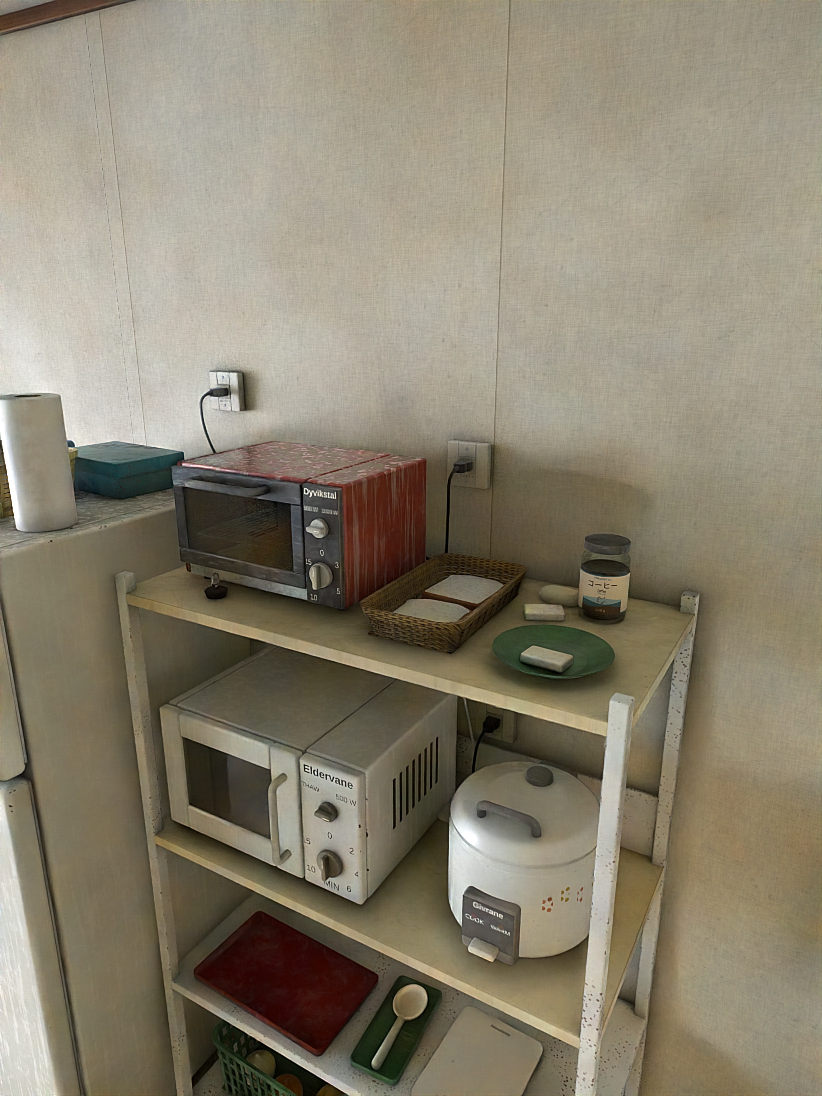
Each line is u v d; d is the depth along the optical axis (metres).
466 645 1.122
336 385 1.519
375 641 1.134
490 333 1.328
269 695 1.451
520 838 1.128
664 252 1.155
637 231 1.167
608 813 0.949
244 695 1.451
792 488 1.152
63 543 1.294
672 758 1.326
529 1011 1.108
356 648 1.110
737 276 1.115
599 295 1.219
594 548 1.170
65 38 1.633
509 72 1.200
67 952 1.441
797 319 1.092
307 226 1.456
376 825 1.277
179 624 1.557
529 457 1.352
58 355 1.916
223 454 1.384
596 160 1.170
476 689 1.001
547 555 1.385
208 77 1.480
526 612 1.208
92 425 1.921
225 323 1.619
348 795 1.221
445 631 1.076
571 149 1.184
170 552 1.505
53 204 1.783
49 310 1.888
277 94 1.415
